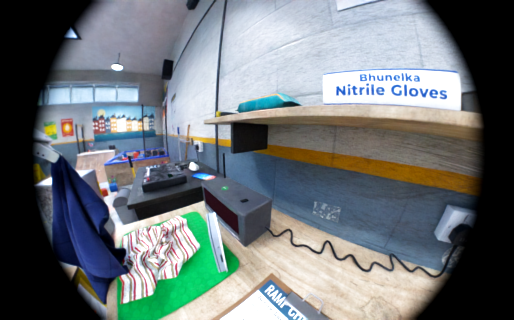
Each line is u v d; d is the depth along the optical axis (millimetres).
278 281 210
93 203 132
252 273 233
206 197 455
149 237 252
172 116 2103
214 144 856
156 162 2651
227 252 287
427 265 132
